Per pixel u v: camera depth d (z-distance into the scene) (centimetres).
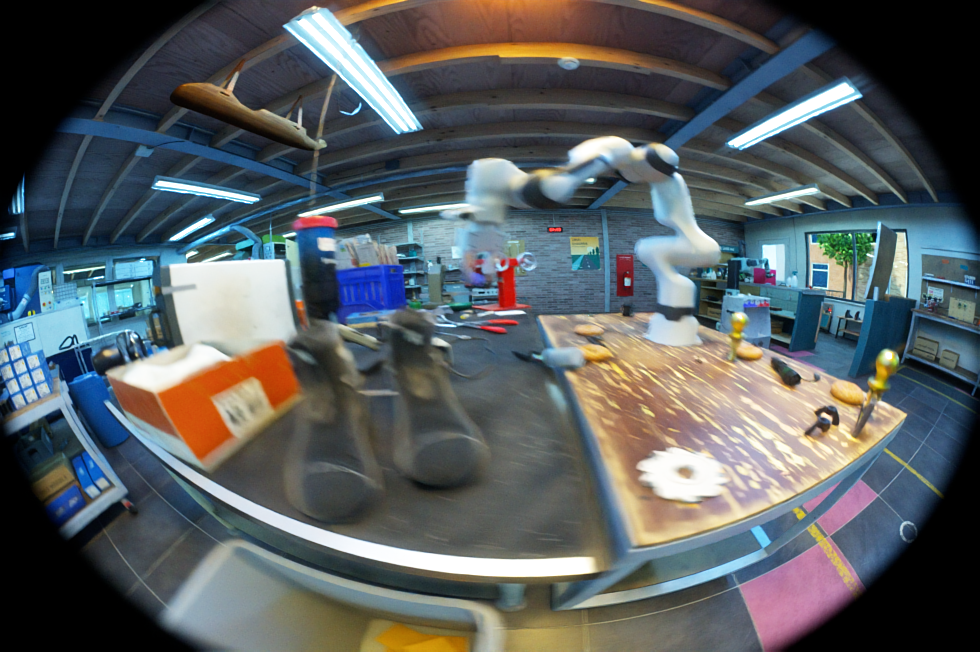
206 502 43.7
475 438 30.7
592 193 409.3
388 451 31.5
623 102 124.6
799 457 16.1
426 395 34.7
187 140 73.0
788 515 38.4
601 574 12.1
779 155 135.6
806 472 13.3
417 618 21.0
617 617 25.2
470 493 23.8
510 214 509.2
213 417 24.7
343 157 208.7
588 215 498.6
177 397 19.5
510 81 119.9
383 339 88.0
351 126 147.2
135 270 201.9
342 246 148.6
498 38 68.0
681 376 47.4
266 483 21.2
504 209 53.4
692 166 226.6
